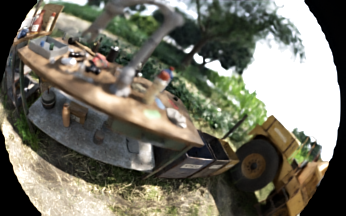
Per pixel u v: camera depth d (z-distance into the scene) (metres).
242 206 1.185
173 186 1.105
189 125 0.757
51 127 0.448
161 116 0.608
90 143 0.667
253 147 1.789
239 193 1.573
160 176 1.034
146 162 0.903
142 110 0.531
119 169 0.898
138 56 0.425
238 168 1.851
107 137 0.836
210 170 1.309
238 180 1.605
